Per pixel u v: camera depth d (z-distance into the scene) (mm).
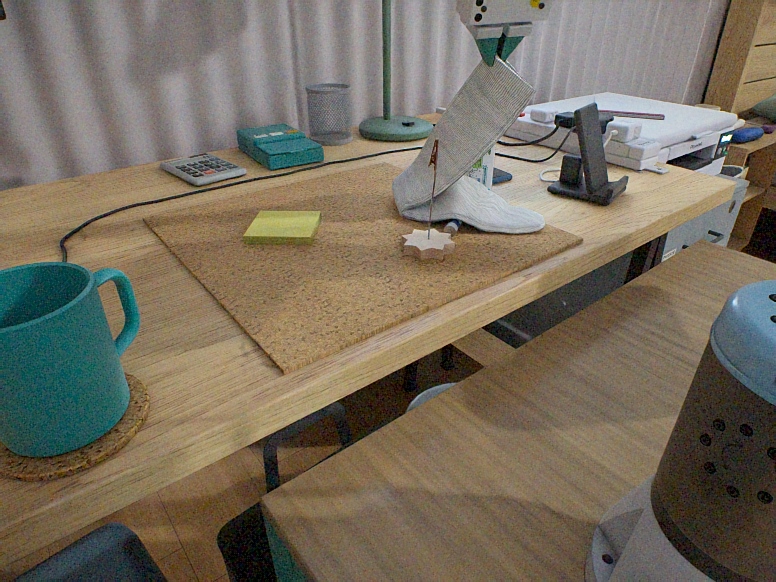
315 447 1279
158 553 1032
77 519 299
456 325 461
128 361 397
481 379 486
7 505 284
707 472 226
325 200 688
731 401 209
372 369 413
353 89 1067
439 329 448
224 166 794
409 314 448
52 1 714
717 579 237
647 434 425
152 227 611
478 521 356
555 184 727
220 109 922
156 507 1125
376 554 335
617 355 518
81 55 766
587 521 355
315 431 1326
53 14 719
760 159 1934
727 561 229
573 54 1493
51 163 800
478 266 526
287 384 375
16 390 275
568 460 402
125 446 323
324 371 388
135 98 836
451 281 499
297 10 943
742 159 1650
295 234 568
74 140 793
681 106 1245
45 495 290
